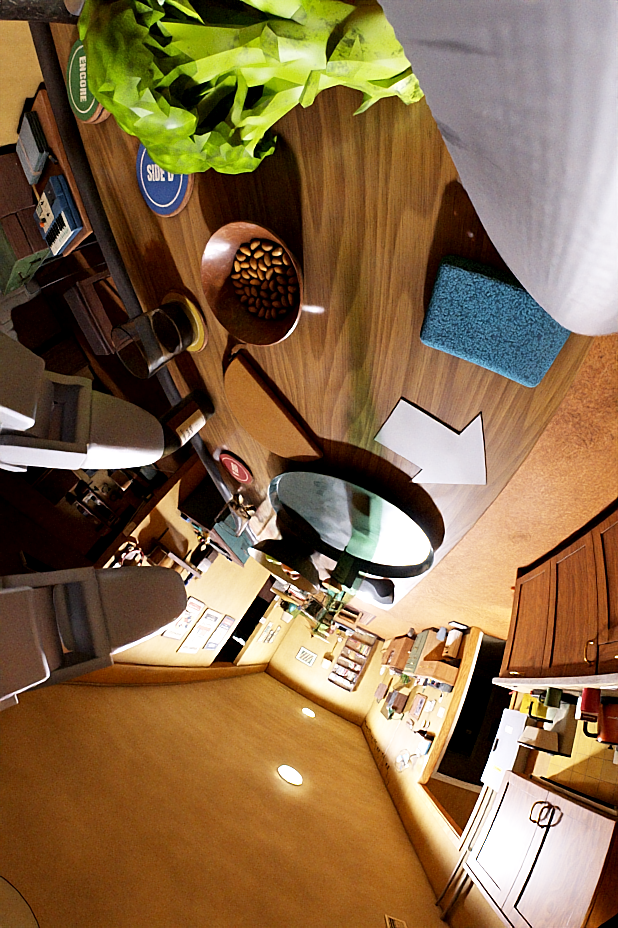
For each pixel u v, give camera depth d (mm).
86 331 1460
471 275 120
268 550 660
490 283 116
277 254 186
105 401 70
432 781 1634
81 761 707
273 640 6021
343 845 859
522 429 184
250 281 217
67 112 116
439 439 244
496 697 3737
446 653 2860
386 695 4735
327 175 130
